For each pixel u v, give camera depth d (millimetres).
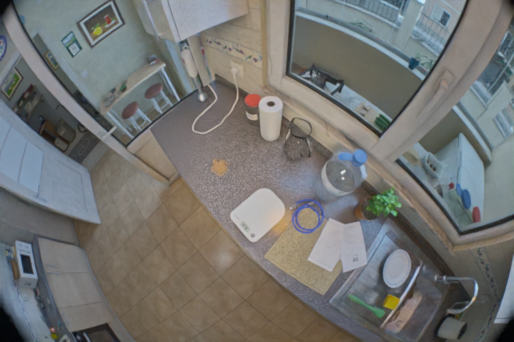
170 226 1557
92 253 1332
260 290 1276
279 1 408
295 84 689
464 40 106
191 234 1523
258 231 687
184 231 1536
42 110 1360
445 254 450
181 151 895
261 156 861
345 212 716
